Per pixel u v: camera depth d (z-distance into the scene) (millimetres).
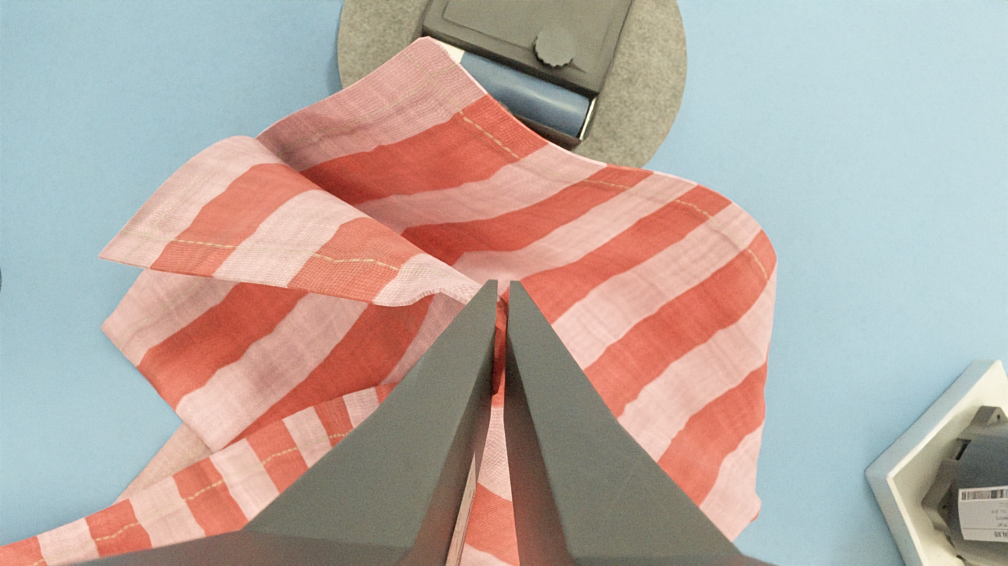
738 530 200
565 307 237
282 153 206
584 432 77
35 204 206
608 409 81
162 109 217
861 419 258
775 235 256
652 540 62
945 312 271
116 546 200
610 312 240
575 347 235
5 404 200
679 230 215
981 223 279
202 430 202
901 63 276
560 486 69
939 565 243
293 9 228
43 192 207
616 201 193
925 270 270
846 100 268
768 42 262
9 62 206
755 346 236
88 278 209
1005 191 284
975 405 251
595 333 239
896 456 249
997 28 293
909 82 276
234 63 223
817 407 255
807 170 261
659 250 223
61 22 211
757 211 255
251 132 223
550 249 214
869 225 265
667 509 66
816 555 251
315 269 123
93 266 210
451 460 75
